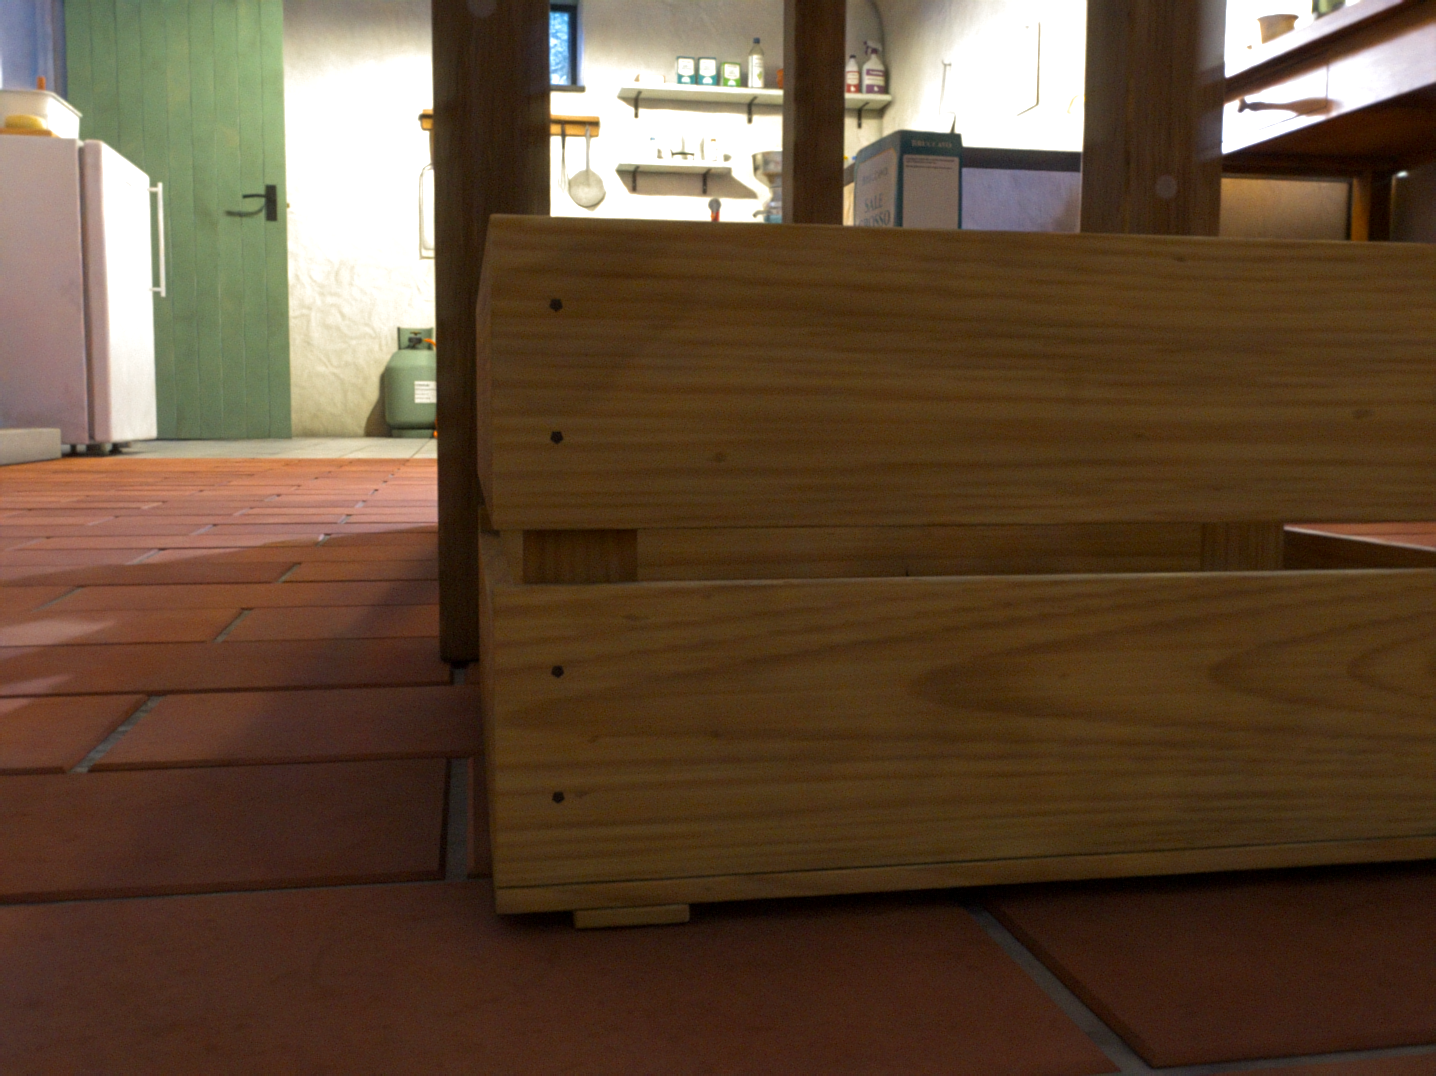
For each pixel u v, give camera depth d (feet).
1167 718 1.216
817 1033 0.958
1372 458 1.230
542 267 1.081
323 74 21.282
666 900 1.147
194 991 1.020
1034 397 1.166
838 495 1.142
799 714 1.153
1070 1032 0.963
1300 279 1.201
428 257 21.824
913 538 2.167
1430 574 1.251
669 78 22.254
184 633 2.640
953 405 1.153
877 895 1.232
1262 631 1.226
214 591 3.269
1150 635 1.206
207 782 1.593
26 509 5.901
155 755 1.706
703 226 1.101
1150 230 2.496
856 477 1.144
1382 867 1.315
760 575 2.127
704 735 1.140
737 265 1.109
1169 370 1.186
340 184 21.482
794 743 1.155
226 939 1.121
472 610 2.335
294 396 21.638
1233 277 1.189
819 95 4.935
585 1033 0.955
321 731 1.840
